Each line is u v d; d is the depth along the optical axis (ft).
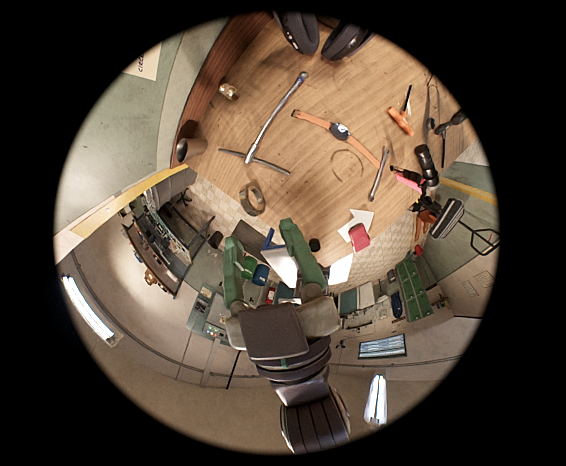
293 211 0.927
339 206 0.783
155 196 1.619
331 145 0.476
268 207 0.954
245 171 0.762
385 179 0.434
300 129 0.450
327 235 1.005
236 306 0.241
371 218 0.730
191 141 0.364
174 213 5.129
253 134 0.526
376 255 4.572
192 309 3.206
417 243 2.344
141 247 2.114
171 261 3.772
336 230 0.942
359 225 0.774
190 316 2.811
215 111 0.298
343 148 0.456
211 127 0.432
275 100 0.268
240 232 5.674
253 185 0.758
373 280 6.631
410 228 2.318
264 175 0.765
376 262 4.962
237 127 0.471
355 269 5.841
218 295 4.612
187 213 5.813
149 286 1.737
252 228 5.292
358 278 6.592
